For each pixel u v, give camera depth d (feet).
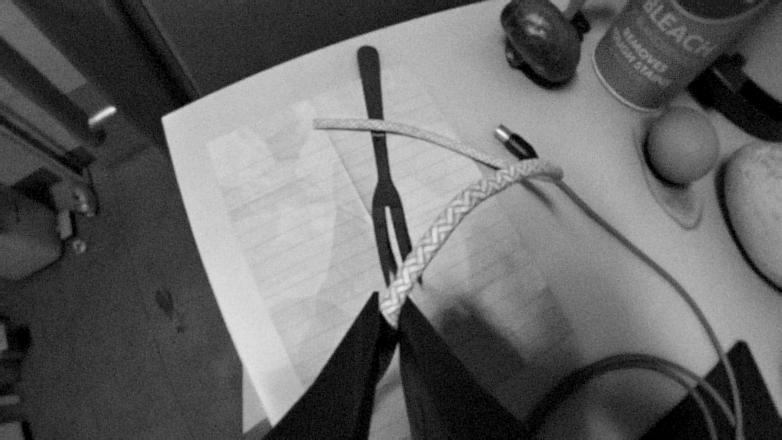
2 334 2.551
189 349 3.087
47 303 3.084
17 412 2.691
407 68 0.681
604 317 0.550
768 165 0.508
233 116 0.630
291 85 0.657
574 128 0.663
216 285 0.535
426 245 0.279
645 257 0.576
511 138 0.613
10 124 2.559
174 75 0.803
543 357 0.526
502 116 0.659
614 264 0.580
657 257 0.588
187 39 0.703
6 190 2.625
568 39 0.568
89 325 3.062
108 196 3.505
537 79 0.696
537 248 0.581
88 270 3.236
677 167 0.550
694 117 0.529
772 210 0.495
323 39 0.921
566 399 0.506
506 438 0.169
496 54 0.710
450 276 0.559
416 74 0.678
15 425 2.492
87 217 3.414
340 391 0.202
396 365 0.513
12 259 2.730
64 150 3.221
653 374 0.521
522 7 0.576
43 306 3.069
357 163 0.610
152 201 3.518
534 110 0.669
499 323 0.540
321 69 0.672
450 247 0.573
